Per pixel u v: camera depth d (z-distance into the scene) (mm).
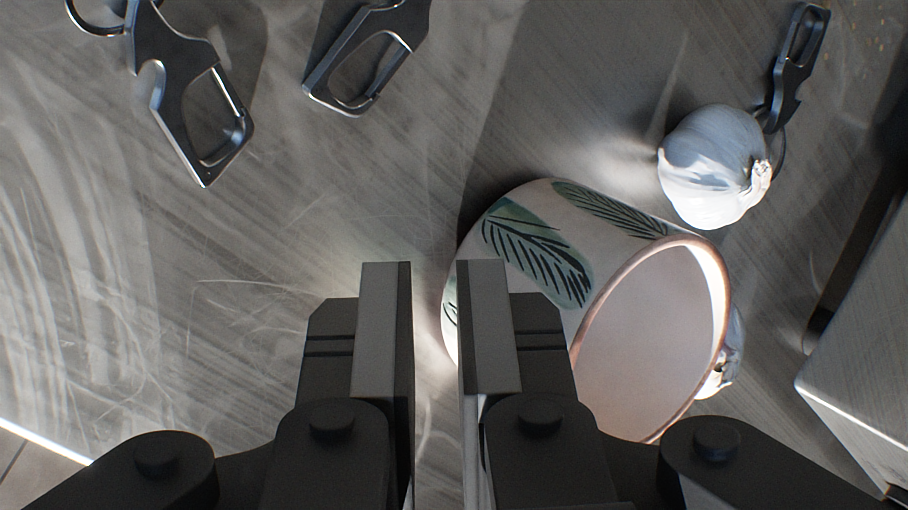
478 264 159
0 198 303
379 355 139
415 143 388
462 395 140
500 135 411
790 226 557
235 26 329
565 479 115
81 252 325
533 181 419
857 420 539
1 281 312
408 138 385
